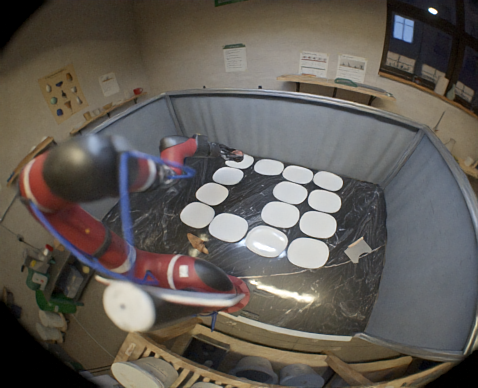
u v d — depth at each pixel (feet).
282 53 3.146
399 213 2.278
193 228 2.730
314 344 2.147
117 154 0.487
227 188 3.443
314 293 1.829
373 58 2.414
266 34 2.792
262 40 2.964
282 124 3.192
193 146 1.849
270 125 3.345
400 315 0.862
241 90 2.753
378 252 2.202
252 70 3.786
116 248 0.806
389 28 1.779
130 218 2.804
